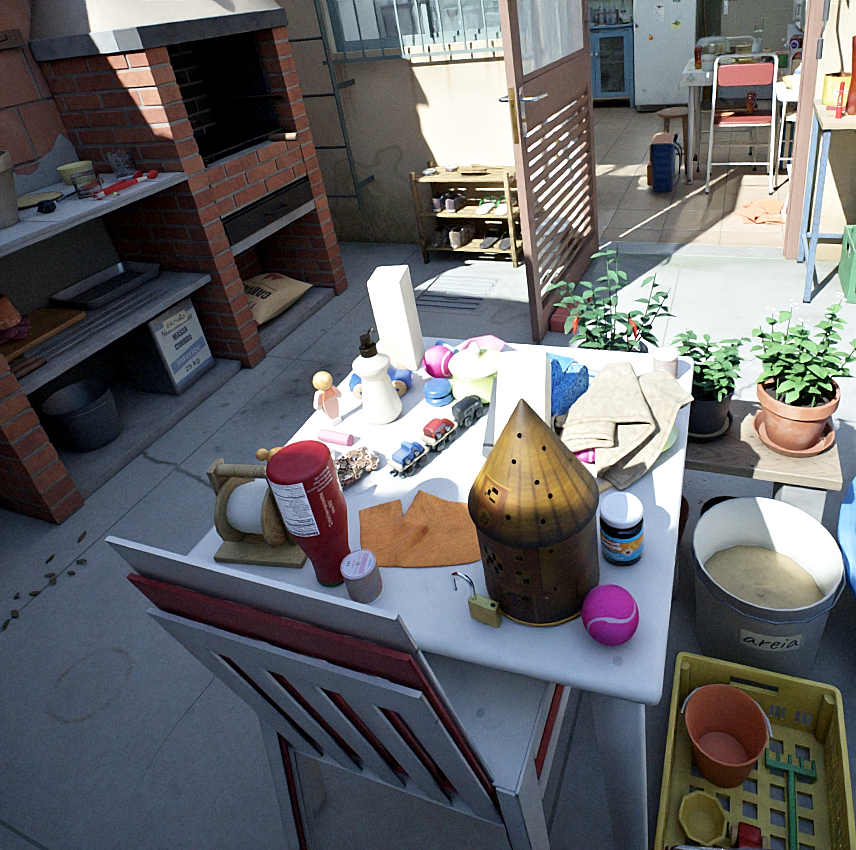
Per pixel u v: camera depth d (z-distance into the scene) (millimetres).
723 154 4948
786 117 3949
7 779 1300
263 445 2256
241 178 2606
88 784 1286
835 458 1356
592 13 6796
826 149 2444
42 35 2249
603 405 991
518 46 2178
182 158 2317
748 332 2600
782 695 1207
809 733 1232
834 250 3077
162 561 586
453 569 854
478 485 739
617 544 808
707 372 1370
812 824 1110
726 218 3742
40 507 1974
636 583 805
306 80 3581
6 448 1852
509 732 808
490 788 748
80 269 2523
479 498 728
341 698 692
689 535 1714
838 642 1404
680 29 6062
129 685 1479
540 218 2557
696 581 1355
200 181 2399
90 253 2559
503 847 1129
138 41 2103
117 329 2162
